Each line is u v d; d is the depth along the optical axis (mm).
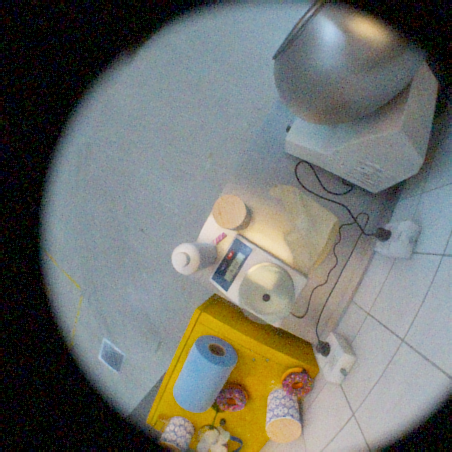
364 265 678
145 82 1587
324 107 340
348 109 332
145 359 1494
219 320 610
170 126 1568
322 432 396
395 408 272
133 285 1520
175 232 1534
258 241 732
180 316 1510
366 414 322
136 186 1549
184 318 1510
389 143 417
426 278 385
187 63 1592
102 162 1557
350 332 568
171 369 598
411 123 375
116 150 1561
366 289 613
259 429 588
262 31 1606
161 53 1600
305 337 719
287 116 749
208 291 1518
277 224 734
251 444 585
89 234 1533
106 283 1519
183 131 1564
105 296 1514
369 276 636
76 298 1511
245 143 1559
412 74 270
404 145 396
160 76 1588
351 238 732
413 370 291
